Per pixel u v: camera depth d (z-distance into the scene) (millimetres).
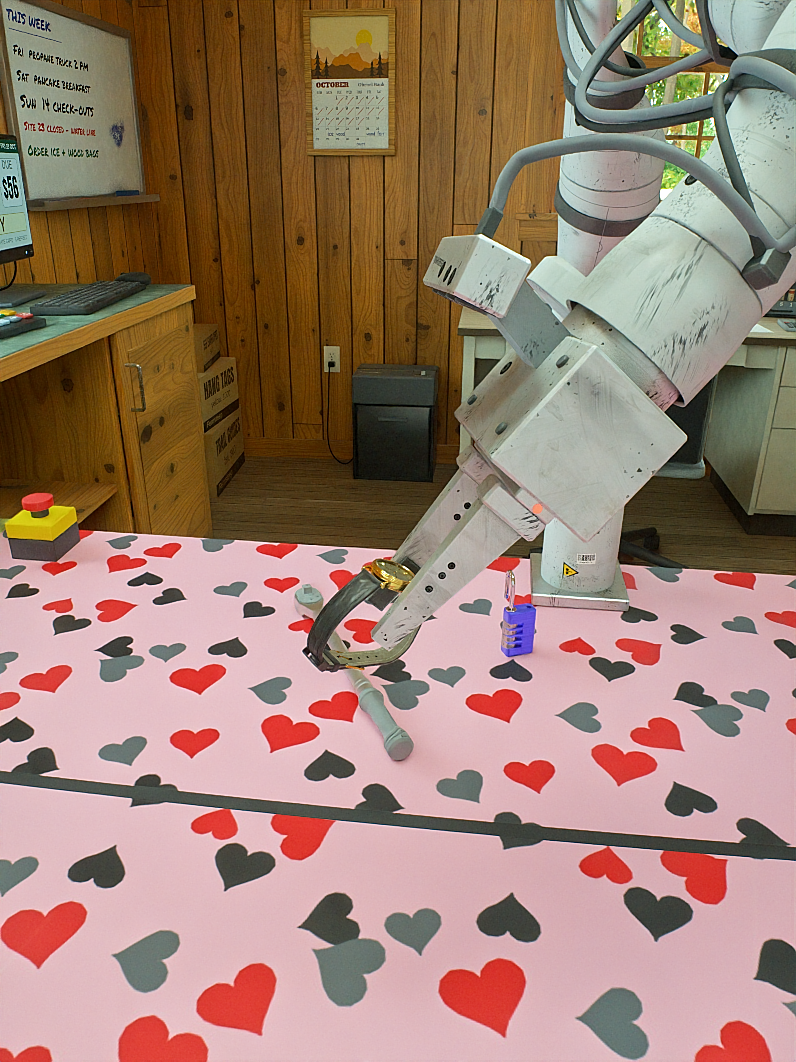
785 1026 475
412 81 2956
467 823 634
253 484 3322
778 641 882
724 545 2788
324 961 520
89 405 1850
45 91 2357
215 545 1109
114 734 734
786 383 2586
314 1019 483
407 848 611
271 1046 467
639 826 631
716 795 662
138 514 1979
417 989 502
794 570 2611
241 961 520
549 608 951
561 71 2900
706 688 802
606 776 684
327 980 508
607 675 823
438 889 575
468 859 601
